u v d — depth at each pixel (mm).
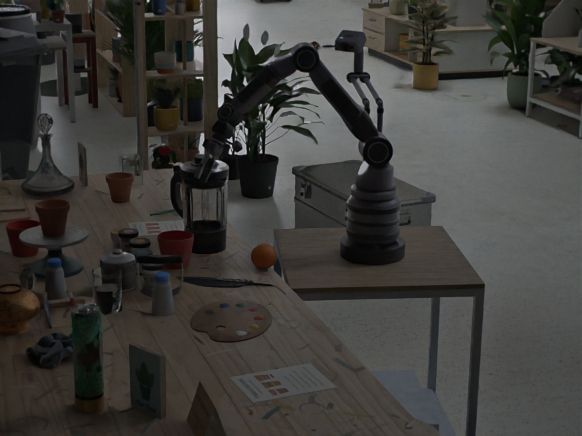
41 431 2530
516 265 5913
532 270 5842
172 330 3076
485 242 6265
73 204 4184
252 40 13152
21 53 5161
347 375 2816
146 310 3210
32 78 5307
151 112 8719
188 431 2535
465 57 10837
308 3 16556
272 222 6580
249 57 7023
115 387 2743
